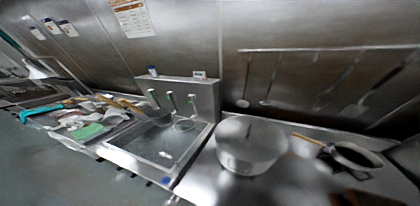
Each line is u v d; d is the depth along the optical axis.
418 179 0.443
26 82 2.427
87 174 1.125
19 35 1.262
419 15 0.333
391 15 0.349
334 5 0.374
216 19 0.515
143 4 0.577
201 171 0.507
